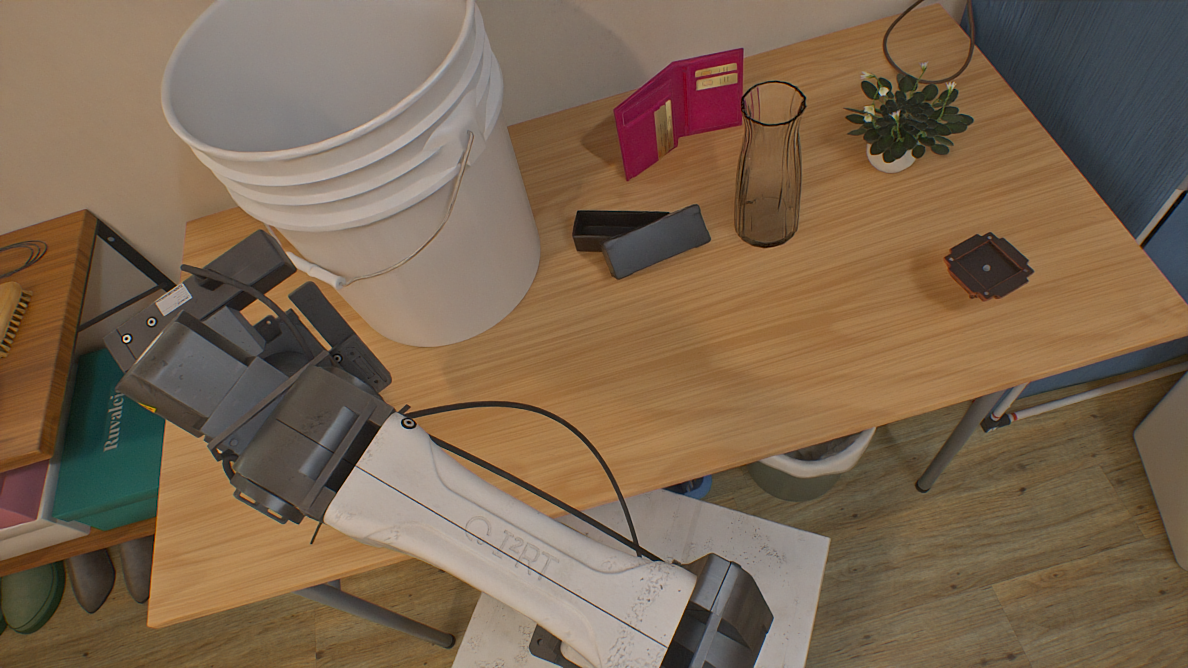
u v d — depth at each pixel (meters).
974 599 1.317
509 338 0.890
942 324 0.808
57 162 0.983
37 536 1.187
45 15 0.819
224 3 0.715
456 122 0.640
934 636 1.297
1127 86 0.849
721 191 0.955
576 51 1.033
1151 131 0.831
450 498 0.360
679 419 0.800
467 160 0.670
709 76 0.926
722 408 0.799
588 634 0.341
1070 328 0.781
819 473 1.221
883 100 0.991
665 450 0.785
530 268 0.905
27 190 1.008
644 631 0.341
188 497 0.848
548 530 0.359
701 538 0.797
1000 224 0.861
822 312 0.840
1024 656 1.258
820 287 0.857
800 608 0.745
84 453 1.183
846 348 0.812
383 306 0.810
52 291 0.977
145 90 0.927
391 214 0.657
